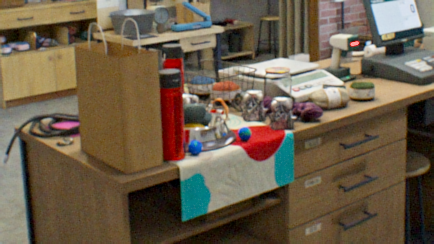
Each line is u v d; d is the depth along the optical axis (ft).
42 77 20.067
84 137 6.433
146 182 5.808
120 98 5.786
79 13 20.657
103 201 6.090
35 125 7.359
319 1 19.634
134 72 5.854
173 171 5.977
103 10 17.081
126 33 16.427
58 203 6.840
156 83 5.955
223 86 7.713
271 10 27.136
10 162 15.050
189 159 6.153
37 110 19.326
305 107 7.204
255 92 7.340
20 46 19.816
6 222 11.921
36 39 20.419
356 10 20.714
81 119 6.446
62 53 20.411
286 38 20.659
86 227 6.418
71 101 20.231
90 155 6.354
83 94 6.346
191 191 6.086
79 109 6.453
